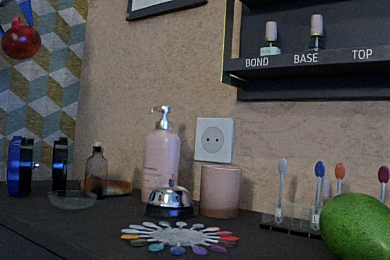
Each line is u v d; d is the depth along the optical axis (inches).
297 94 21.62
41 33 33.25
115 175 32.27
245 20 24.40
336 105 20.66
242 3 24.67
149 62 30.81
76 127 36.84
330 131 20.76
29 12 24.98
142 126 30.62
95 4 36.96
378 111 19.12
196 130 26.54
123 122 32.20
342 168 16.41
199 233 15.86
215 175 20.02
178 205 19.17
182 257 12.51
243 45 24.33
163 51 29.89
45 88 33.91
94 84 35.52
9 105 30.89
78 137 36.45
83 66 37.09
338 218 12.01
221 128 25.18
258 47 23.59
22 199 20.34
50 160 34.57
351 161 19.82
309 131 21.57
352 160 19.79
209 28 27.08
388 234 10.74
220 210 19.85
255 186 23.52
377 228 10.98
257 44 23.65
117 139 32.51
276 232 17.31
